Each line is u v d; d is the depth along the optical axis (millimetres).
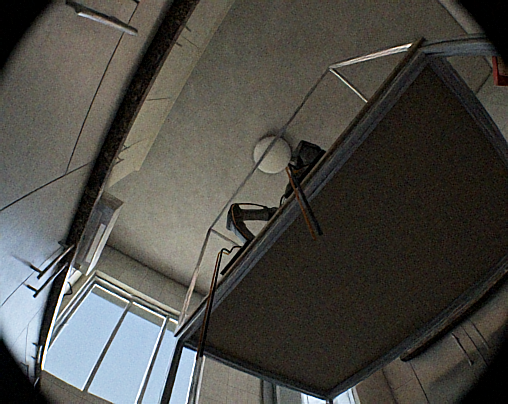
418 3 1862
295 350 1041
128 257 2949
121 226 2789
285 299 913
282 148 2357
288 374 1120
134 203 2669
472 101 596
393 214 767
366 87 2183
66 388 1555
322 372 1117
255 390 2540
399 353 1025
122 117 639
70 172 573
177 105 2256
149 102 1487
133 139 1623
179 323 1055
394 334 1009
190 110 2276
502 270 834
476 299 935
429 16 1902
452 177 714
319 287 889
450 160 692
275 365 1087
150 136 1971
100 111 541
